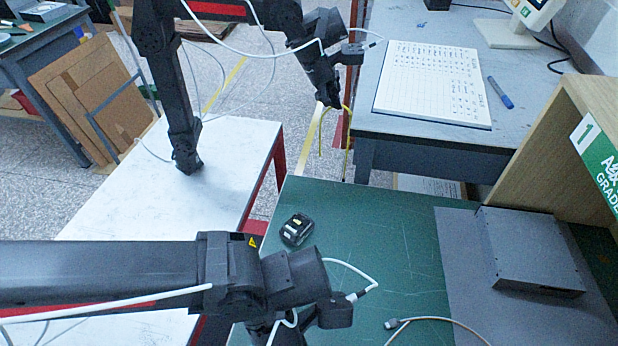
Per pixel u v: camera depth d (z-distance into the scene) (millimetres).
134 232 708
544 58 922
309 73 656
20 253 245
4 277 230
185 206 758
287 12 552
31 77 1505
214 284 275
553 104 518
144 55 594
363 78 853
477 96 766
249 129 959
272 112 2325
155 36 560
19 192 1810
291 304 359
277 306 356
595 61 837
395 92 781
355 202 746
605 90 456
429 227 697
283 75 2693
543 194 659
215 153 886
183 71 2754
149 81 2643
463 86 797
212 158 873
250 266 312
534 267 582
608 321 554
